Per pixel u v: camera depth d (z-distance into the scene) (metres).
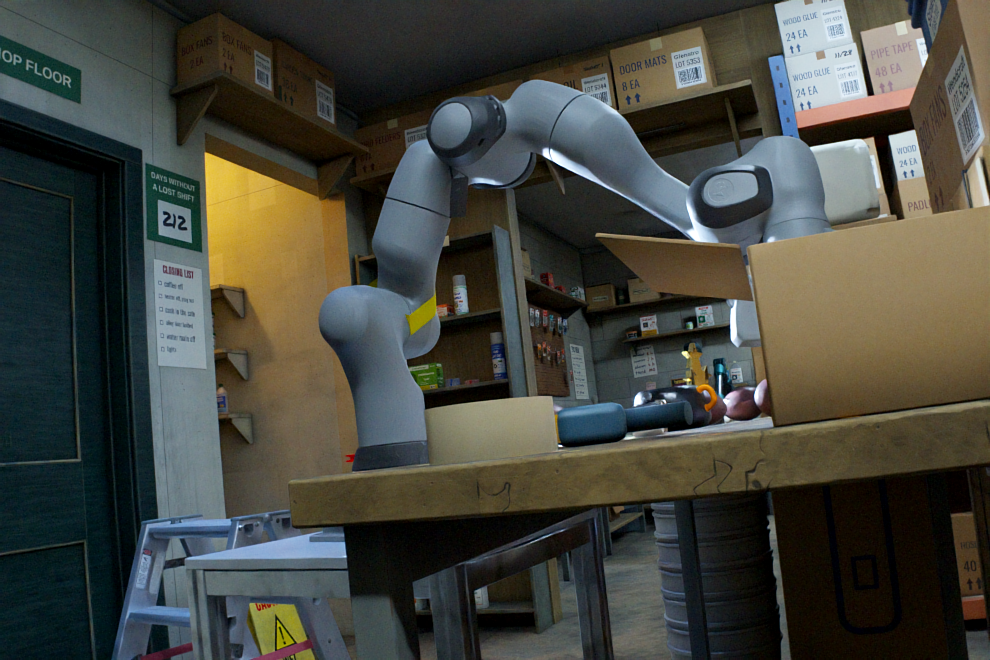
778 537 1.920
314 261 4.347
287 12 3.409
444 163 1.262
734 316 1.000
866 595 1.831
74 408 2.649
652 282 0.822
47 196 2.666
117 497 2.702
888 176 3.492
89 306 2.761
